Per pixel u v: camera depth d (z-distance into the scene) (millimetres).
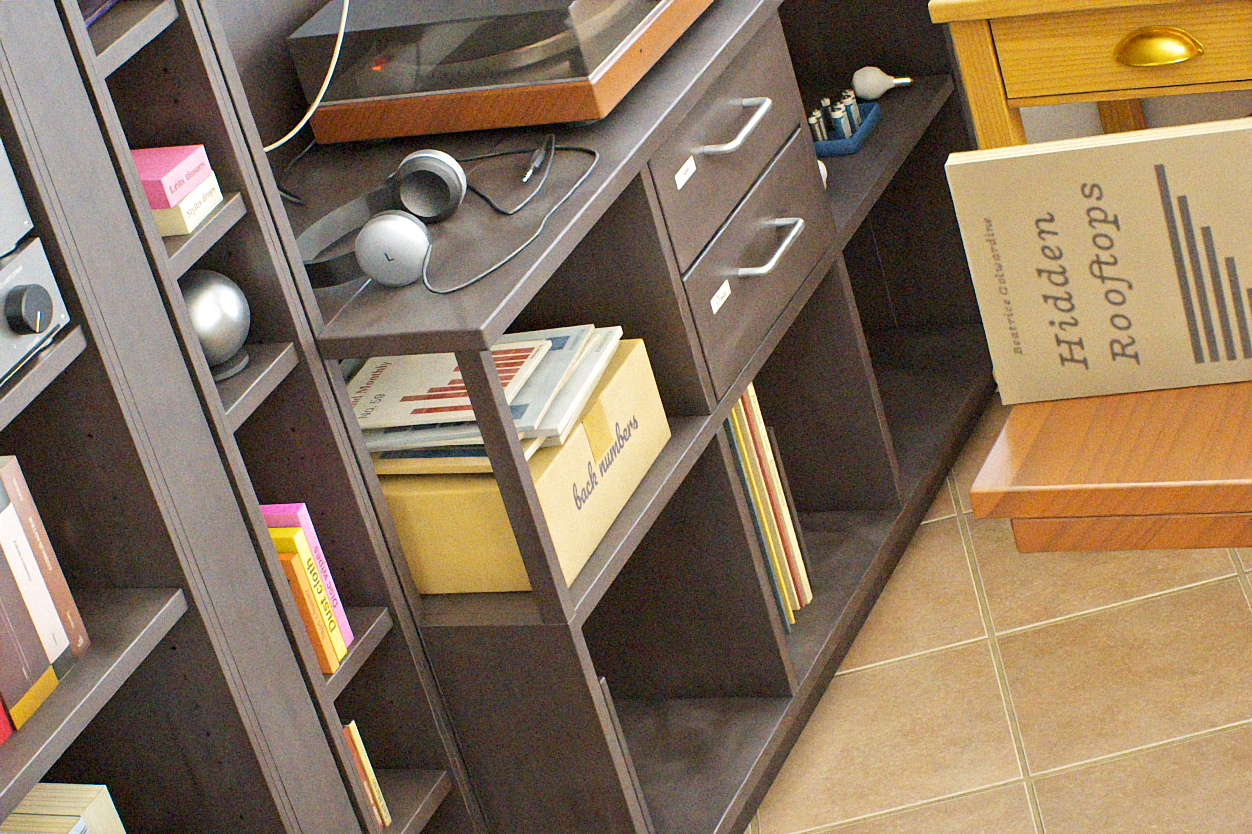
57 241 2560
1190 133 1784
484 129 3229
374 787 3028
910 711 3514
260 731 2803
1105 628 3555
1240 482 1754
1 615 2549
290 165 3338
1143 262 1831
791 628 3589
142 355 2669
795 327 3684
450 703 3097
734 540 3369
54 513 2732
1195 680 3410
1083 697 3442
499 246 2987
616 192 3078
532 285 2916
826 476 3782
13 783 2491
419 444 3070
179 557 2701
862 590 3643
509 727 3084
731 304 3342
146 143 2835
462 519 3039
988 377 4049
